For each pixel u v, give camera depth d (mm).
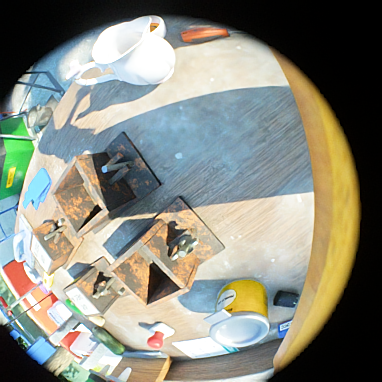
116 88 232
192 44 169
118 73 155
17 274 1536
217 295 288
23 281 1557
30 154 1567
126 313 400
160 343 322
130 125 247
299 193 192
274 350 245
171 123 226
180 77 198
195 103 206
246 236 239
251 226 232
